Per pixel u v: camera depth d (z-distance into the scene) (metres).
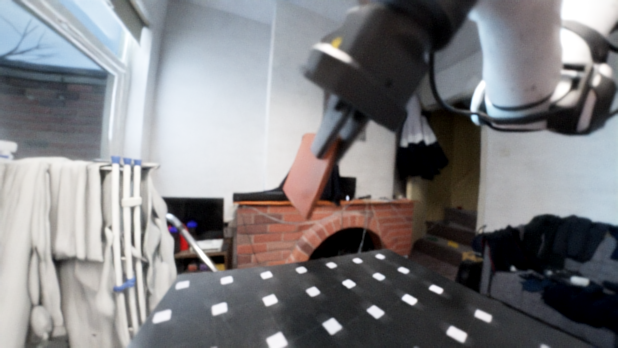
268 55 1.655
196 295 0.241
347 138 0.171
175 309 0.208
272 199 1.170
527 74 0.144
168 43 1.325
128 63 1.102
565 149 1.168
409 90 0.143
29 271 0.329
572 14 0.172
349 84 0.117
